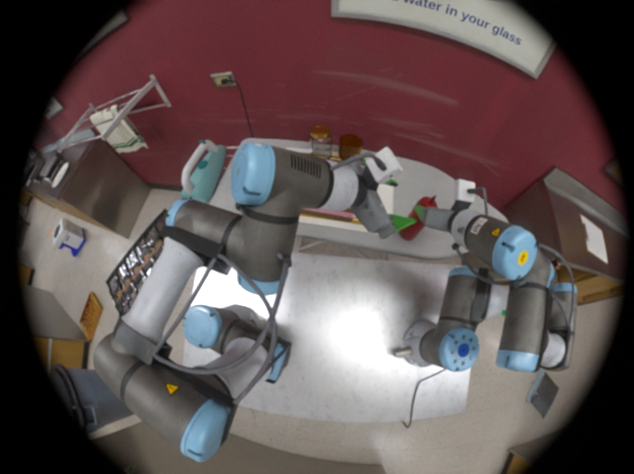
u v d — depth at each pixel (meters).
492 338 1.242
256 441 1.045
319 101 0.763
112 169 1.273
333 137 0.943
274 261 0.226
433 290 0.566
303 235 0.647
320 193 0.228
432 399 0.450
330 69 0.615
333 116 0.825
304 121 0.881
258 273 0.226
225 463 0.715
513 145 0.640
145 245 1.456
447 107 0.628
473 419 1.015
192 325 0.353
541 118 0.462
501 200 0.977
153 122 0.939
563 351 0.186
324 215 0.656
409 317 0.542
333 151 0.754
